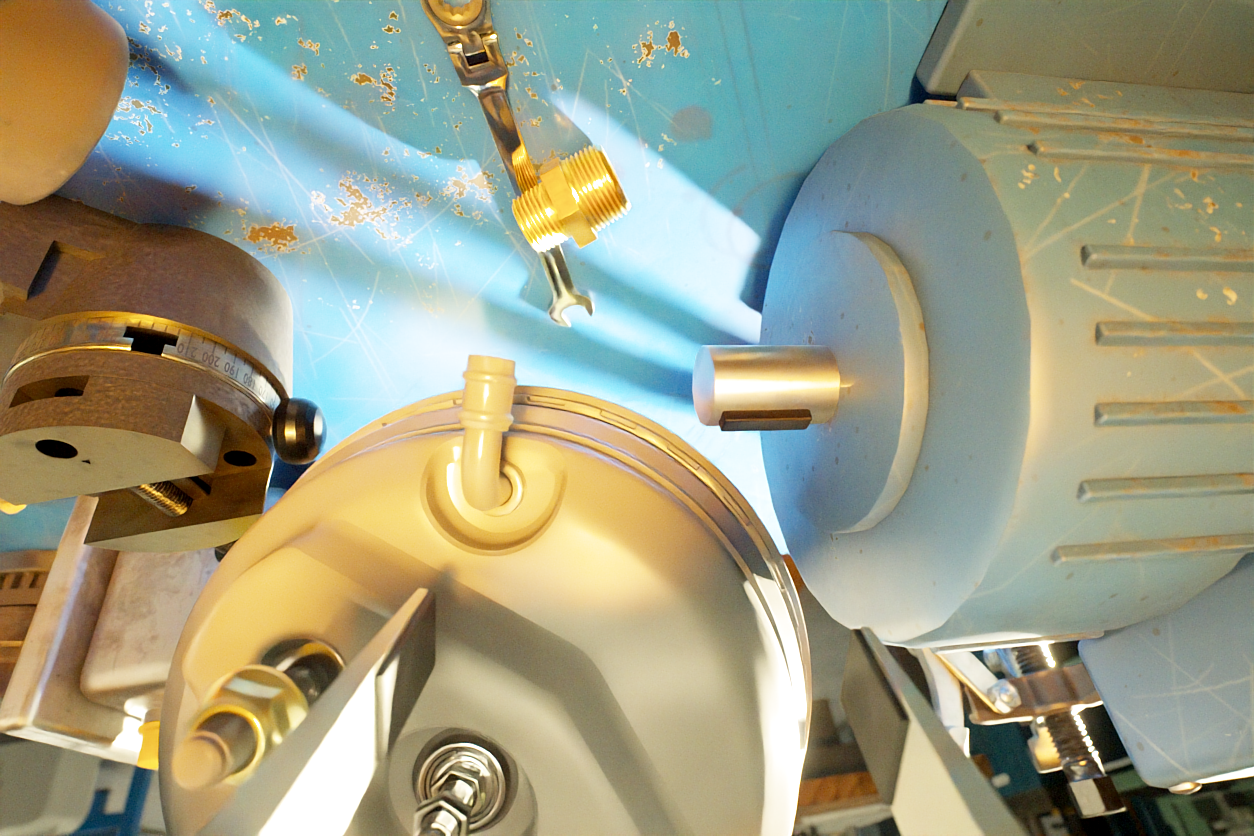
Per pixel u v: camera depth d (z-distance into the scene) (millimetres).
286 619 169
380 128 232
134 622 328
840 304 200
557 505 185
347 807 119
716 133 250
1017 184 149
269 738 138
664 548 186
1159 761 189
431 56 216
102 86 171
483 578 184
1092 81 235
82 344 211
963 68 228
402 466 190
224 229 255
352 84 219
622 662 183
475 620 177
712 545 195
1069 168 155
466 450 165
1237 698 168
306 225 259
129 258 234
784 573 250
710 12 216
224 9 198
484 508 173
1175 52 233
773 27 223
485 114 229
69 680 317
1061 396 140
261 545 190
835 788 1292
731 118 246
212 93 216
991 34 220
